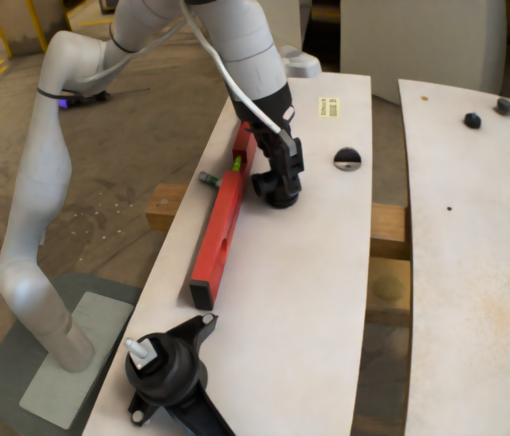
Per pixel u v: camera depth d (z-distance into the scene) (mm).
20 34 3081
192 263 594
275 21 2178
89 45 632
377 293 1349
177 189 728
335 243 578
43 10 3003
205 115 2163
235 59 482
